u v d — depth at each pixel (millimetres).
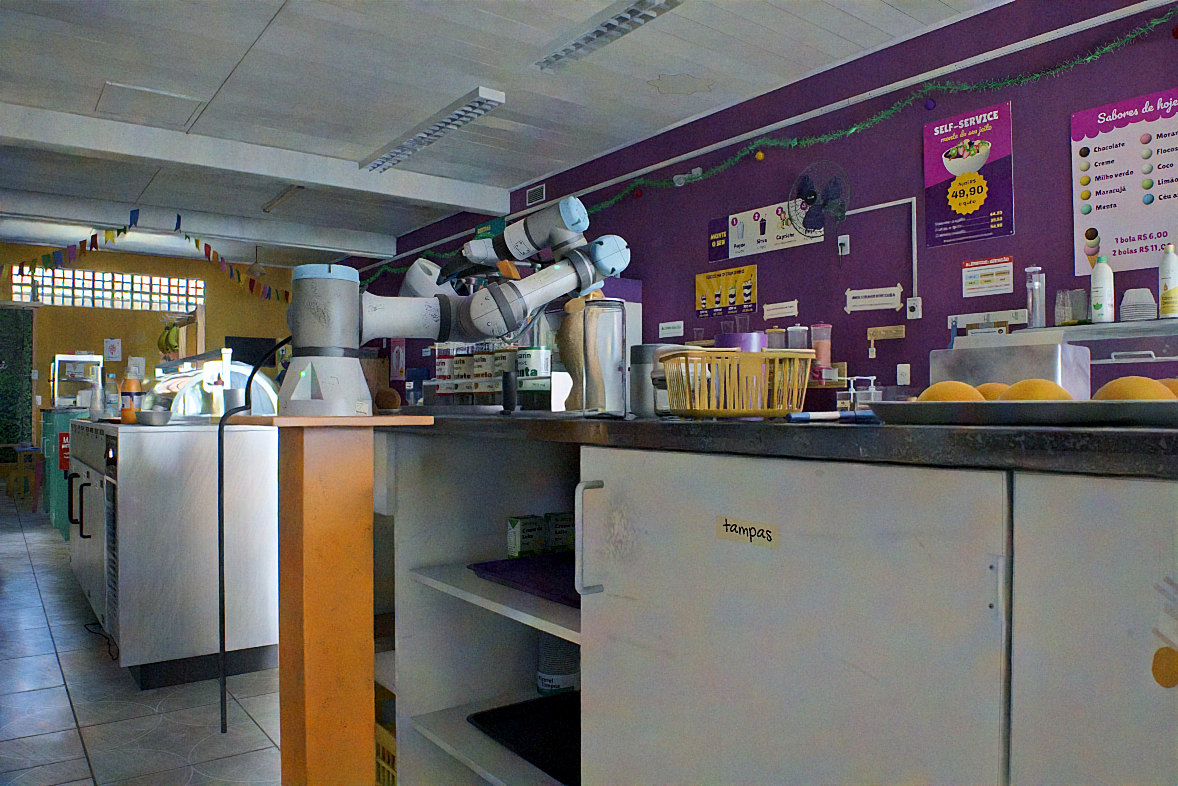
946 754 646
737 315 5661
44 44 4620
